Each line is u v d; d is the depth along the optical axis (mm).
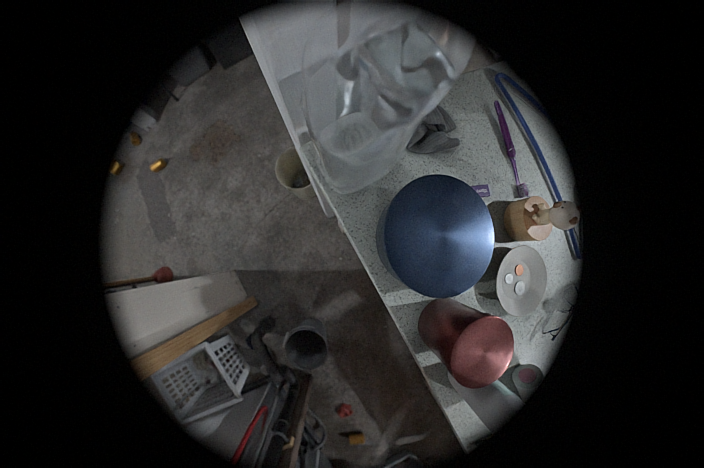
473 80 288
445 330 202
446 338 194
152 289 563
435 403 1136
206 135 1208
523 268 267
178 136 1206
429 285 212
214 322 737
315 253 1175
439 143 260
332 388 1142
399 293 274
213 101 1216
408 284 212
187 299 700
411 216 215
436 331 217
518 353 269
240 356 1126
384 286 274
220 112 1212
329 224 1181
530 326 271
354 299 1164
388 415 1134
